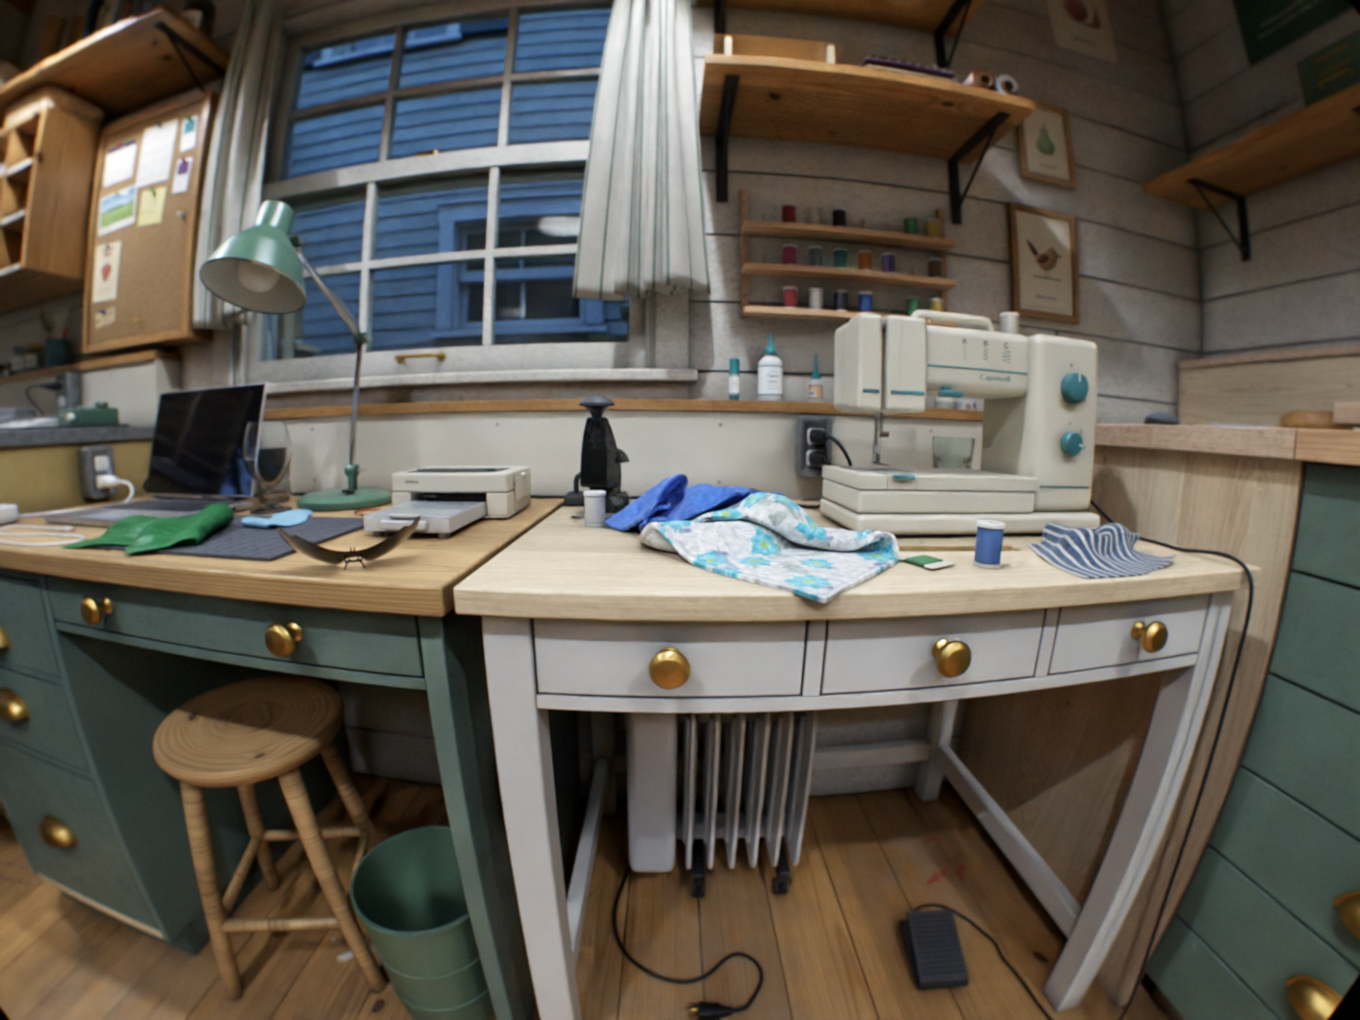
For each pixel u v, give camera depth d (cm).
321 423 94.6
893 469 68.3
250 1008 50.0
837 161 95.3
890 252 92.9
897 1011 58.0
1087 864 64.4
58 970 42.2
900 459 95.2
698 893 83.3
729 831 85.8
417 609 40.5
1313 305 67.6
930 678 43.6
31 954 42.2
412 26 97.5
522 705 43.7
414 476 69.9
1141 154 92.9
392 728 111.8
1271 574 41.7
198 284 91.0
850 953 70.0
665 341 99.1
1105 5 87.2
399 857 65.1
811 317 96.0
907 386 60.7
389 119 99.6
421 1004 52.0
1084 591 40.3
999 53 90.7
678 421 94.5
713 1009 59.8
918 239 91.8
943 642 42.7
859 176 95.7
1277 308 76.3
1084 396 57.5
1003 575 43.4
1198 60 80.9
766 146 95.1
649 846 81.9
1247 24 64.6
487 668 43.3
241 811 73.5
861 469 67.1
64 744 46.6
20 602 43.9
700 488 63.9
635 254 93.8
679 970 68.7
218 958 50.3
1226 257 87.8
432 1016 52.6
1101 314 98.6
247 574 40.4
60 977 41.4
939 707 105.0
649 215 88.0
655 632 42.9
